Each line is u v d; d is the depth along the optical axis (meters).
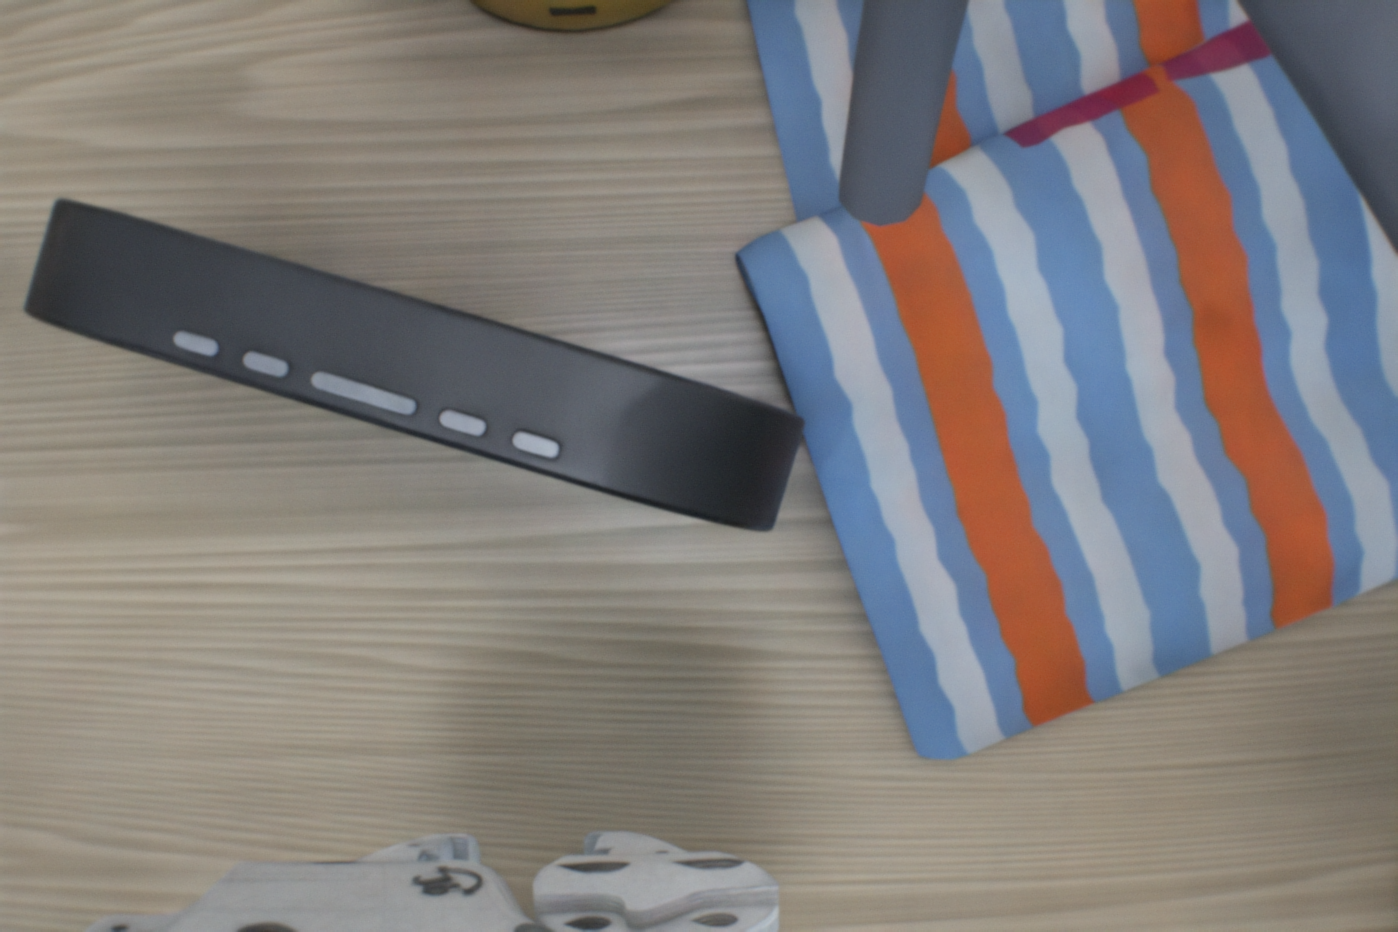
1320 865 0.307
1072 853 0.308
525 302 0.305
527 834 0.308
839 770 0.307
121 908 0.309
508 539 0.306
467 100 0.304
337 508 0.306
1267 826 0.307
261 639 0.307
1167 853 0.308
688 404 0.238
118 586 0.307
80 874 0.309
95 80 0.304
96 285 0.237
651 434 0.237
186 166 0.304
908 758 0.307
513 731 0.308
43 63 0.304
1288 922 0.308
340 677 0.307
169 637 0.307
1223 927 0.308
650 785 0.308
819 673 0.307
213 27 0.304
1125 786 0.307
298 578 0.307
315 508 0.306
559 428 0.236
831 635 0.307
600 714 0.307
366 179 0.304
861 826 0.308
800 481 0.306
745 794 0.308
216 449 0.306
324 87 0.304
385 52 0.303
